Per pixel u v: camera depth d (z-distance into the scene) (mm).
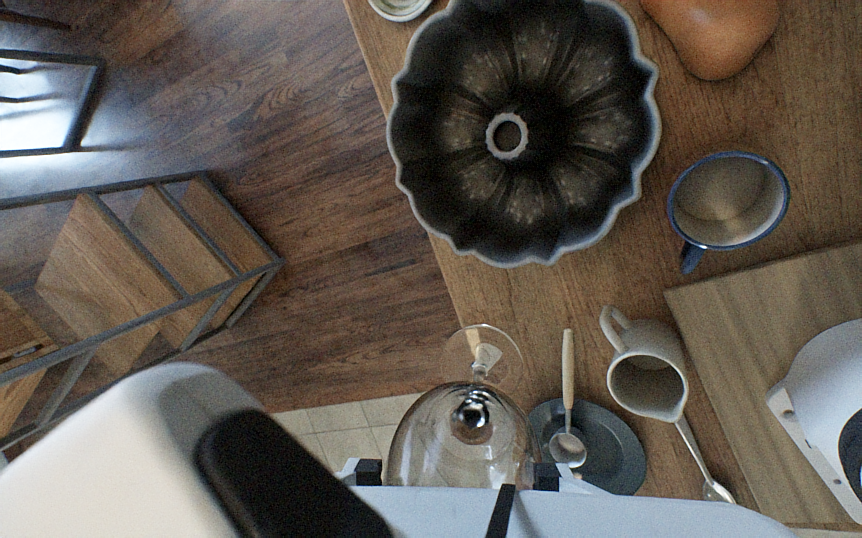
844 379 456
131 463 56
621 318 560
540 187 564
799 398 495
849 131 458
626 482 640
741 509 166
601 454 652
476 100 569
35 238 2574
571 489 199
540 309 625
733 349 541
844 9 437
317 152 1768
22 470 61
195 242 1790
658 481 637
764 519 161
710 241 449
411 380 1932
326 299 1974
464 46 537
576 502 165
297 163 1818
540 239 538
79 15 1992
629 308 580
